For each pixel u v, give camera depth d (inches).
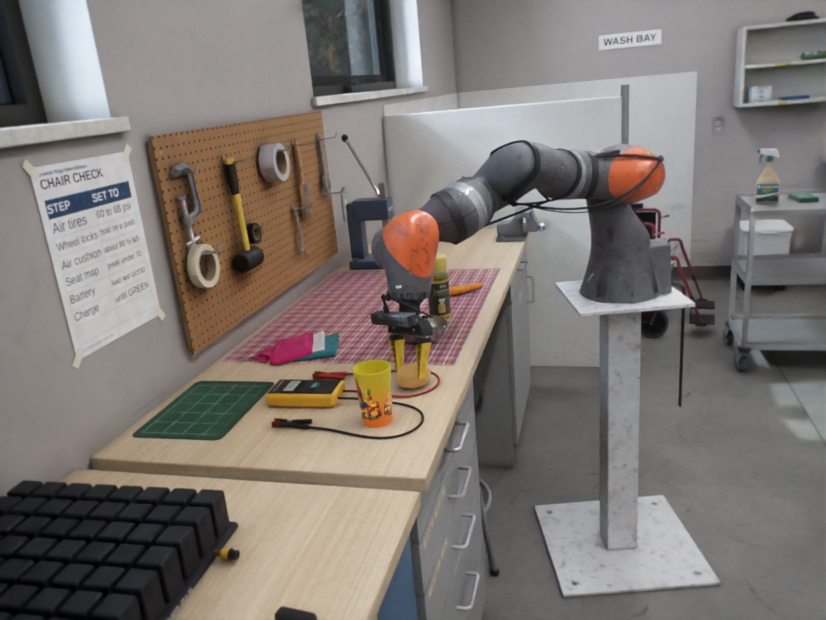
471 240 122.74
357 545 43.19
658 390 139.60
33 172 51.85
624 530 92.99
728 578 87.55
